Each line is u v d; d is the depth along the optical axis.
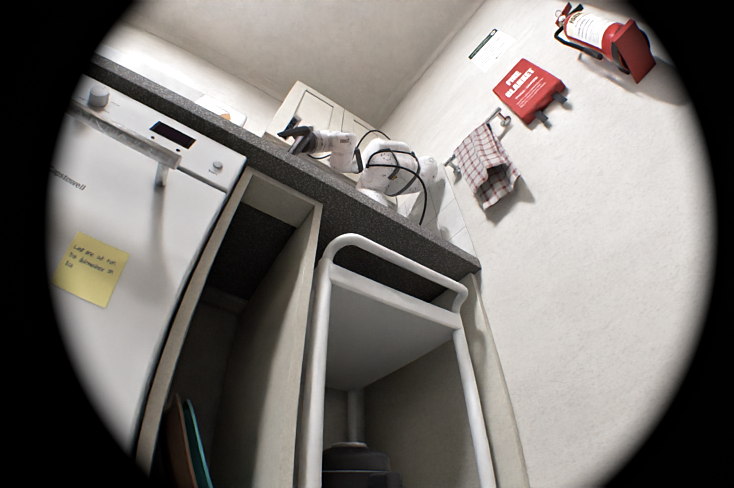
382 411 0.886
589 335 0.512
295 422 0.336
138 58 1.322
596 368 0.470
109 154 0.344
